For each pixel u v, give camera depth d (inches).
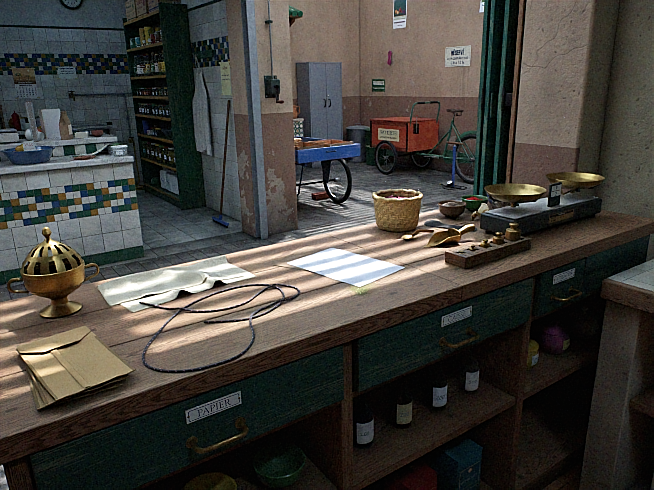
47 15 258.30
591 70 72.28
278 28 174.01
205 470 48.93
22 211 146.59
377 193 66.36
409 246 58.67
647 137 72.49
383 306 43.28
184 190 230.03
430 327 46.25
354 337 41.11
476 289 48.51
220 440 36.32
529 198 58.54
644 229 64.90
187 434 34.71
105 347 36.27
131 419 32.25
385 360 43.94
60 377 32.59
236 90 177.99
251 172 180.97
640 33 70.77
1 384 33.21
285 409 39.00
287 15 174.74
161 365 35.00
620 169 76.30
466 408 57.15
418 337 45.65
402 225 63.68
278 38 174.83
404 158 336.90
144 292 47.03
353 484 46.78
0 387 32.88
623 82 73.72
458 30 283.27
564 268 56.65
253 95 170.40
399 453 50.52
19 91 258.81
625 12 71.81
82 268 43.14
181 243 182.80
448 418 55.55
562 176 70.99
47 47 261.21
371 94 351.62
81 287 49.01
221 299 45.49
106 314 43.06
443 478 62.92
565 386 80.96
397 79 328.66
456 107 294.29
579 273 58.70
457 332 48.62
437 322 46.64
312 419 47.92
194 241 184.76
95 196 156.74
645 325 58.34
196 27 209.38
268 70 175.47
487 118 86.65
